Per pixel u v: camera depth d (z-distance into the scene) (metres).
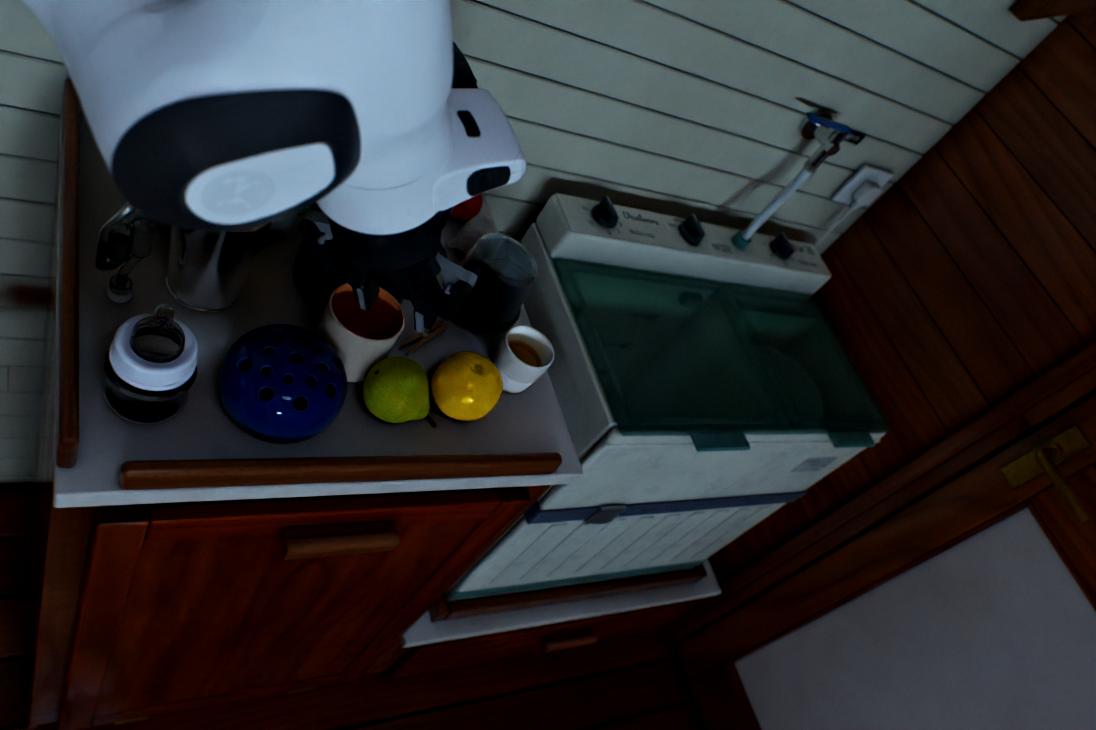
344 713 1.488
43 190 0.956
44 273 1.062
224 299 0.805
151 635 0.971
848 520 1.535
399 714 1.539
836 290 1.589
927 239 1.430
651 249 1.214
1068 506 1.170
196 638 1.026
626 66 1.068
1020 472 1.280
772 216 1.460
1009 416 1.290
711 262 1.293
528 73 1.035
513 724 1.636
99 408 0.699
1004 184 1.319
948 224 1.398
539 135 1.125
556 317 1.138
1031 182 1.284
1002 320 1.314
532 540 1.253
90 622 0.872
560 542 1.303
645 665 1.881
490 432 0.905
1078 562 1.208
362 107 0.379
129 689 1.116
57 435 0.643
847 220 1.547
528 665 1.733
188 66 0.333
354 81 0.363
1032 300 1.276
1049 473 1.190
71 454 0.638
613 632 1.755
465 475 0.840
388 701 1.541
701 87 1.141
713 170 1.303
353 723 1.486
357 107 0.378
